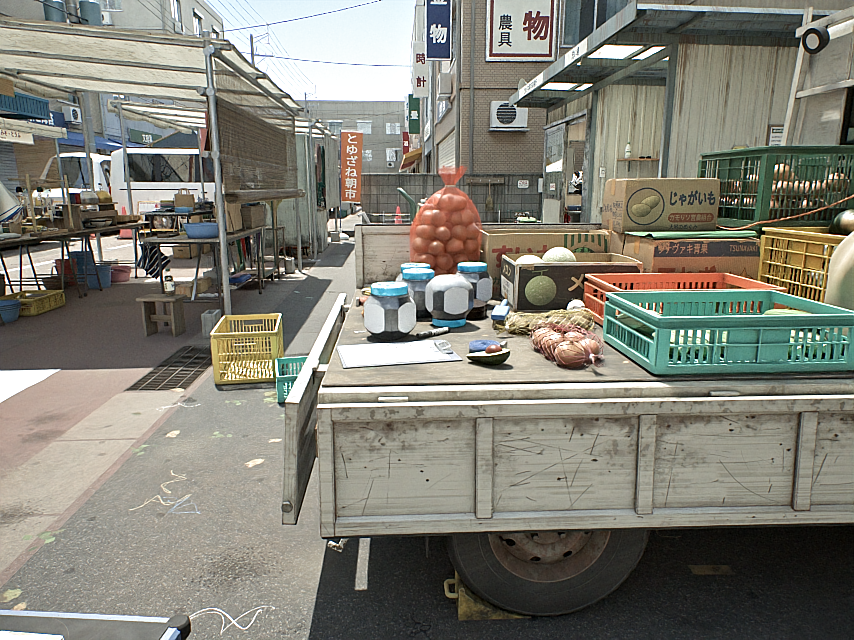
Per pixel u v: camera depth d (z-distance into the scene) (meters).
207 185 13.616
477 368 1.563
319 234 10.473
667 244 2.212
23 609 1.657
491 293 2.356
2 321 4.993
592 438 1.429
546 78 7.729
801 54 2.628
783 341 1.502
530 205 13.681
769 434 1.451
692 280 2.206
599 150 7.803
